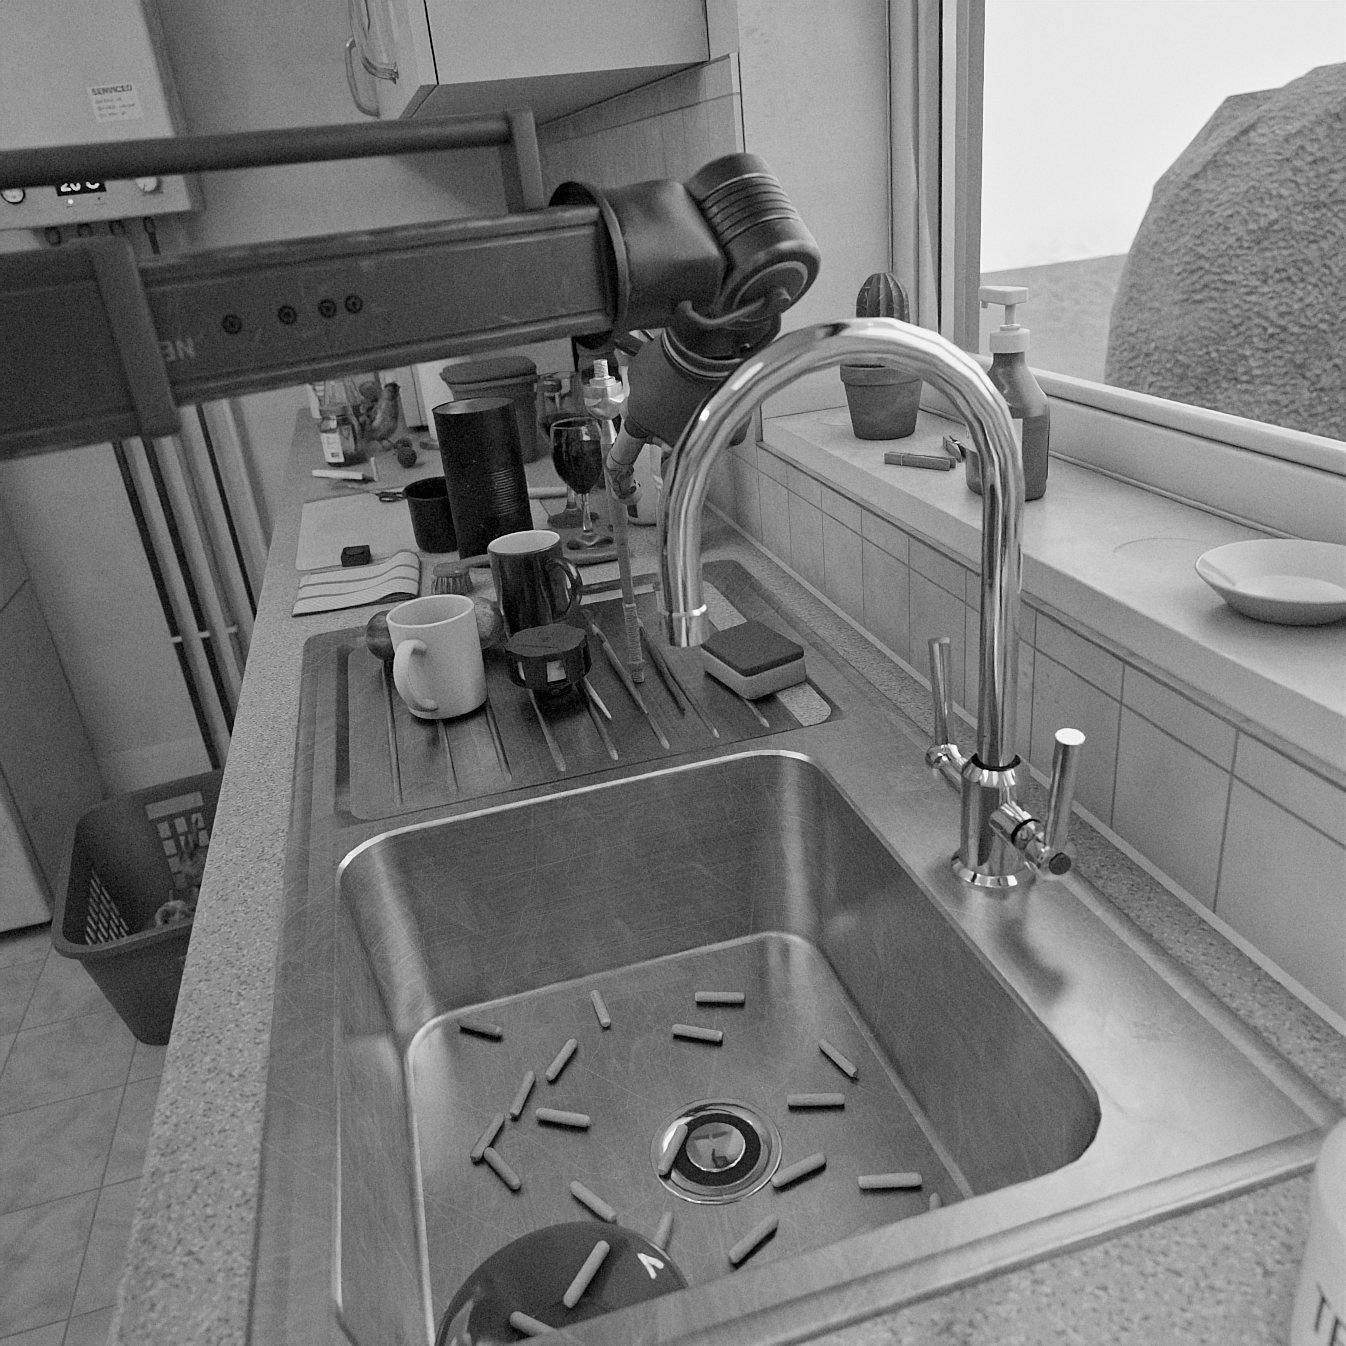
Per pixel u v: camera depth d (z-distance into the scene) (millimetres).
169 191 2196
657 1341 459
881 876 784
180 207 2211
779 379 553
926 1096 759
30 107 2083
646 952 941
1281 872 601
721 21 1185
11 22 2028
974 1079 685
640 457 1470
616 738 964
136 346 454
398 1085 810
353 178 2515
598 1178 748
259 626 1301
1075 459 1003
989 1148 677
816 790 887
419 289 516
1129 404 932
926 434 1162
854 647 1080
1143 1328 446
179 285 464
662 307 586
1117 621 715
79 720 2774
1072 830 765
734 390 551
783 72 1170
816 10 1155
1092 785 763
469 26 1166
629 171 1639
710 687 1039
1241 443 818
